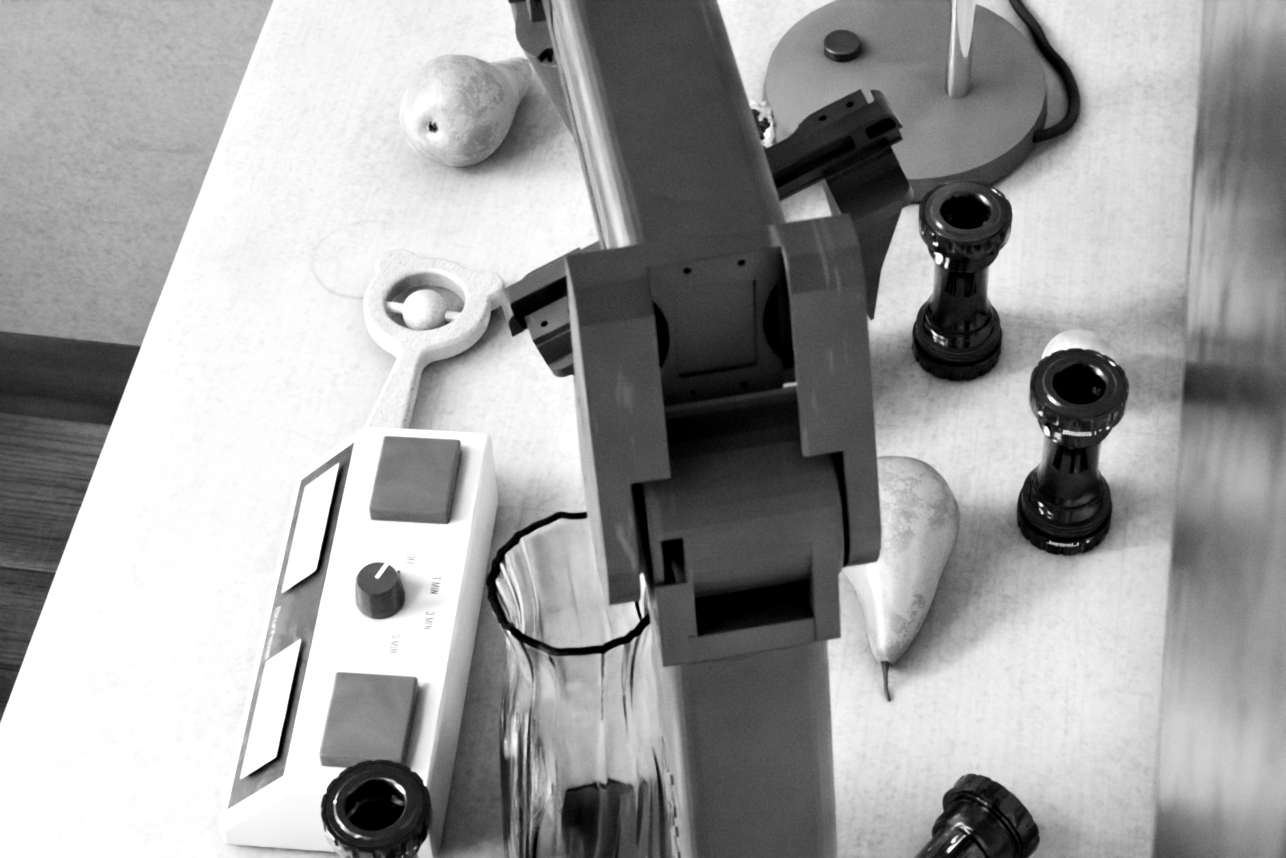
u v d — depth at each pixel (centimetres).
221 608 131.5
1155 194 147.1
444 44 156.3
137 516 135.3
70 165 235.7
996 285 143.3
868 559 87.8
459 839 123.0
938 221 132.9
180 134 230.8
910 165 146.1
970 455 136.1
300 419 138.9
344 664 122.8
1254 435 43.6
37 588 247.2
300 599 127.1
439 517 127.3
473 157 147.3
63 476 255.4
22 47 226.3
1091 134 150.2
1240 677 41.4
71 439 258.3
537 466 136.5
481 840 122.9
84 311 249.5
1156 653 128.2
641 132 87.4
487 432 138.0
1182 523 60.9
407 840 111.8
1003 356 140.2
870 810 123.3
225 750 126.4
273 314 143.5
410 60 155.6
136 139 232.1
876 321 141.9
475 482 129.2
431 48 156.2
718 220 84.5
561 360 112.3
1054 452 128.3
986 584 131.1
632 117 87.9
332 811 112.8
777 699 90.1
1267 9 50.4
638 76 89.3
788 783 92.2
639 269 82.5
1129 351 140.1
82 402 258.5
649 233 84.2
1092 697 126.8
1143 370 139.3
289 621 126.8
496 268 145.1
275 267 145.7
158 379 140.9
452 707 123.5
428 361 139.9
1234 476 47.0
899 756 125.1
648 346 82.7
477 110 145.7
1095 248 144.8
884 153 111.6
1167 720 58.6
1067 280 143.4
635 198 85.3
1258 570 40.3
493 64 150.2
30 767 126.1
